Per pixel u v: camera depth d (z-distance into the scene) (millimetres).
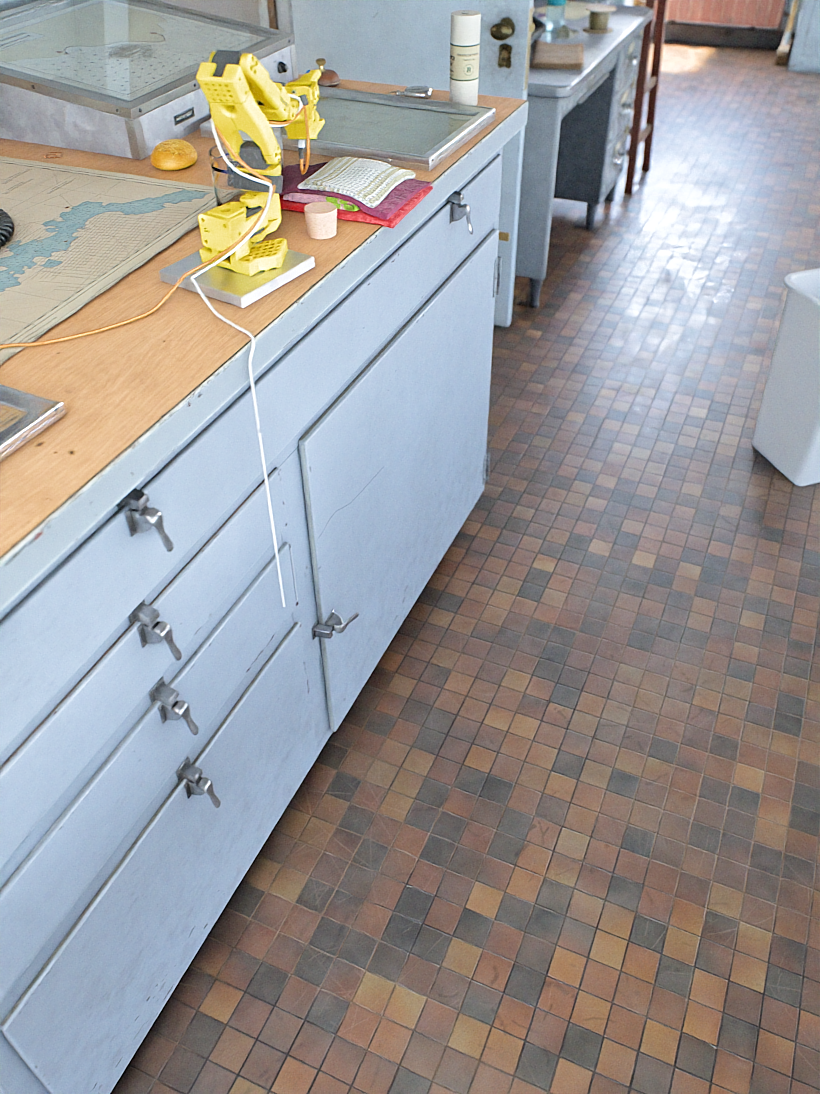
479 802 1746
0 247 1241
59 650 932
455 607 2140
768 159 4394
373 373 1480
